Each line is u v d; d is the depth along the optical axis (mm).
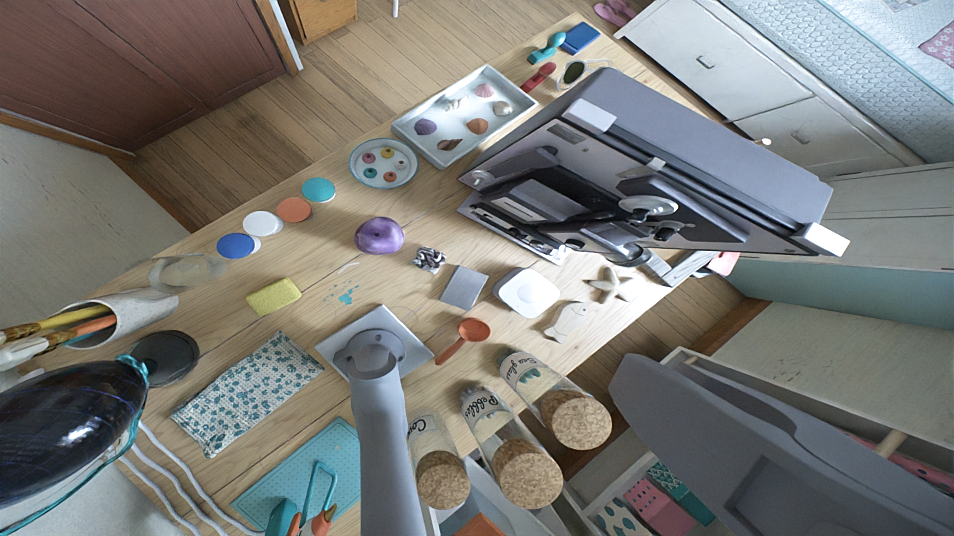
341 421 379
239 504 357
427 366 400
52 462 207
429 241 426
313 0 1070
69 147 931
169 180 1153
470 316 414
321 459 371
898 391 773
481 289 413
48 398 224
